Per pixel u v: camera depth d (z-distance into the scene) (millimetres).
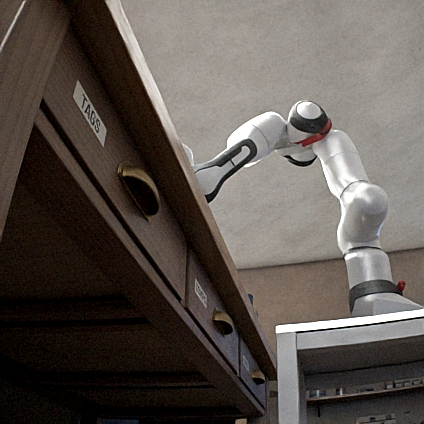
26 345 969
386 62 2741
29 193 507
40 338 920
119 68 504
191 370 1065
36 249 611
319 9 2462
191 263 795
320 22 2535
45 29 386
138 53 519
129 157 576
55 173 436
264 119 1401
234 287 948
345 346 926
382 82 2879
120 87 527
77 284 696
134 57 504
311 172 3659
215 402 1367
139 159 609
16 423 1241
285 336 956
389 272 1145
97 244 543
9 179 322
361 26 2536
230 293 972
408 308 1058
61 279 684
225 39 2664
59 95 416
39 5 376
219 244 829
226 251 883
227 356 980
